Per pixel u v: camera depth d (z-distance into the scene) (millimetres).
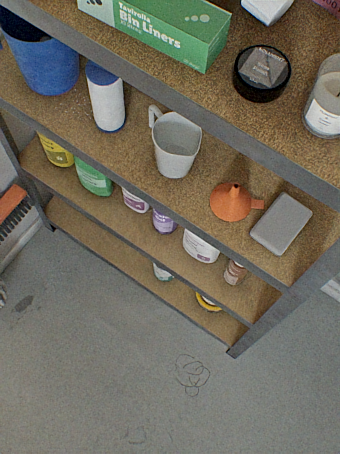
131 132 1054
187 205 1002
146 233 1373
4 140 1303
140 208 1360
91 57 713
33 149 1449
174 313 1805
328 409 1710
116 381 1722
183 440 1665
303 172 627
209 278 1335
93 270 1850
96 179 1304
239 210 982
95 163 1044
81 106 1071
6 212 1494
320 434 1683
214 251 1252
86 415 1683
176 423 1682
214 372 1741
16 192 1515
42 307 1799
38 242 1880
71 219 1775
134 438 1663
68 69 1023
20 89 1081
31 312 1792
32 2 695
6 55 1109
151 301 1817
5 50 1114
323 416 1702
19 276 1835
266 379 1738
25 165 1431
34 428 1665
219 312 1680
